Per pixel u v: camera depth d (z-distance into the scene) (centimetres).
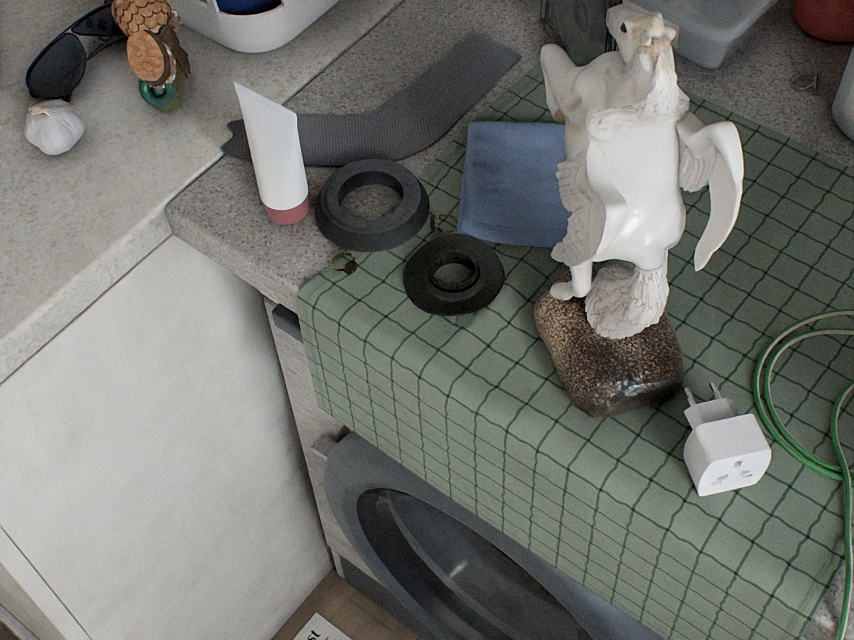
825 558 73.3
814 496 75.9
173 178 96.0
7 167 97.7
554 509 83.8
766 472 77.1
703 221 90.4
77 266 90.8
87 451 103.0
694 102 98.2
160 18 92.8
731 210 64.1
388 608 162.4
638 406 79.4
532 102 99.2
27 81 102.4
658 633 87.2
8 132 100.2
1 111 101.9
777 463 77.5
